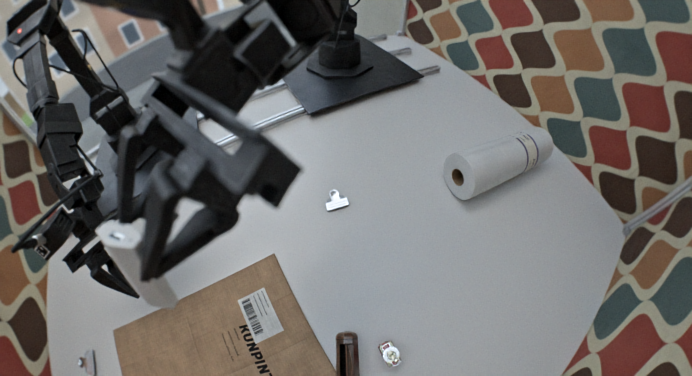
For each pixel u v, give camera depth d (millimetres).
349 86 595
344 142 514
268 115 567
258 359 273
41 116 142
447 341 294
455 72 722
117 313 277
